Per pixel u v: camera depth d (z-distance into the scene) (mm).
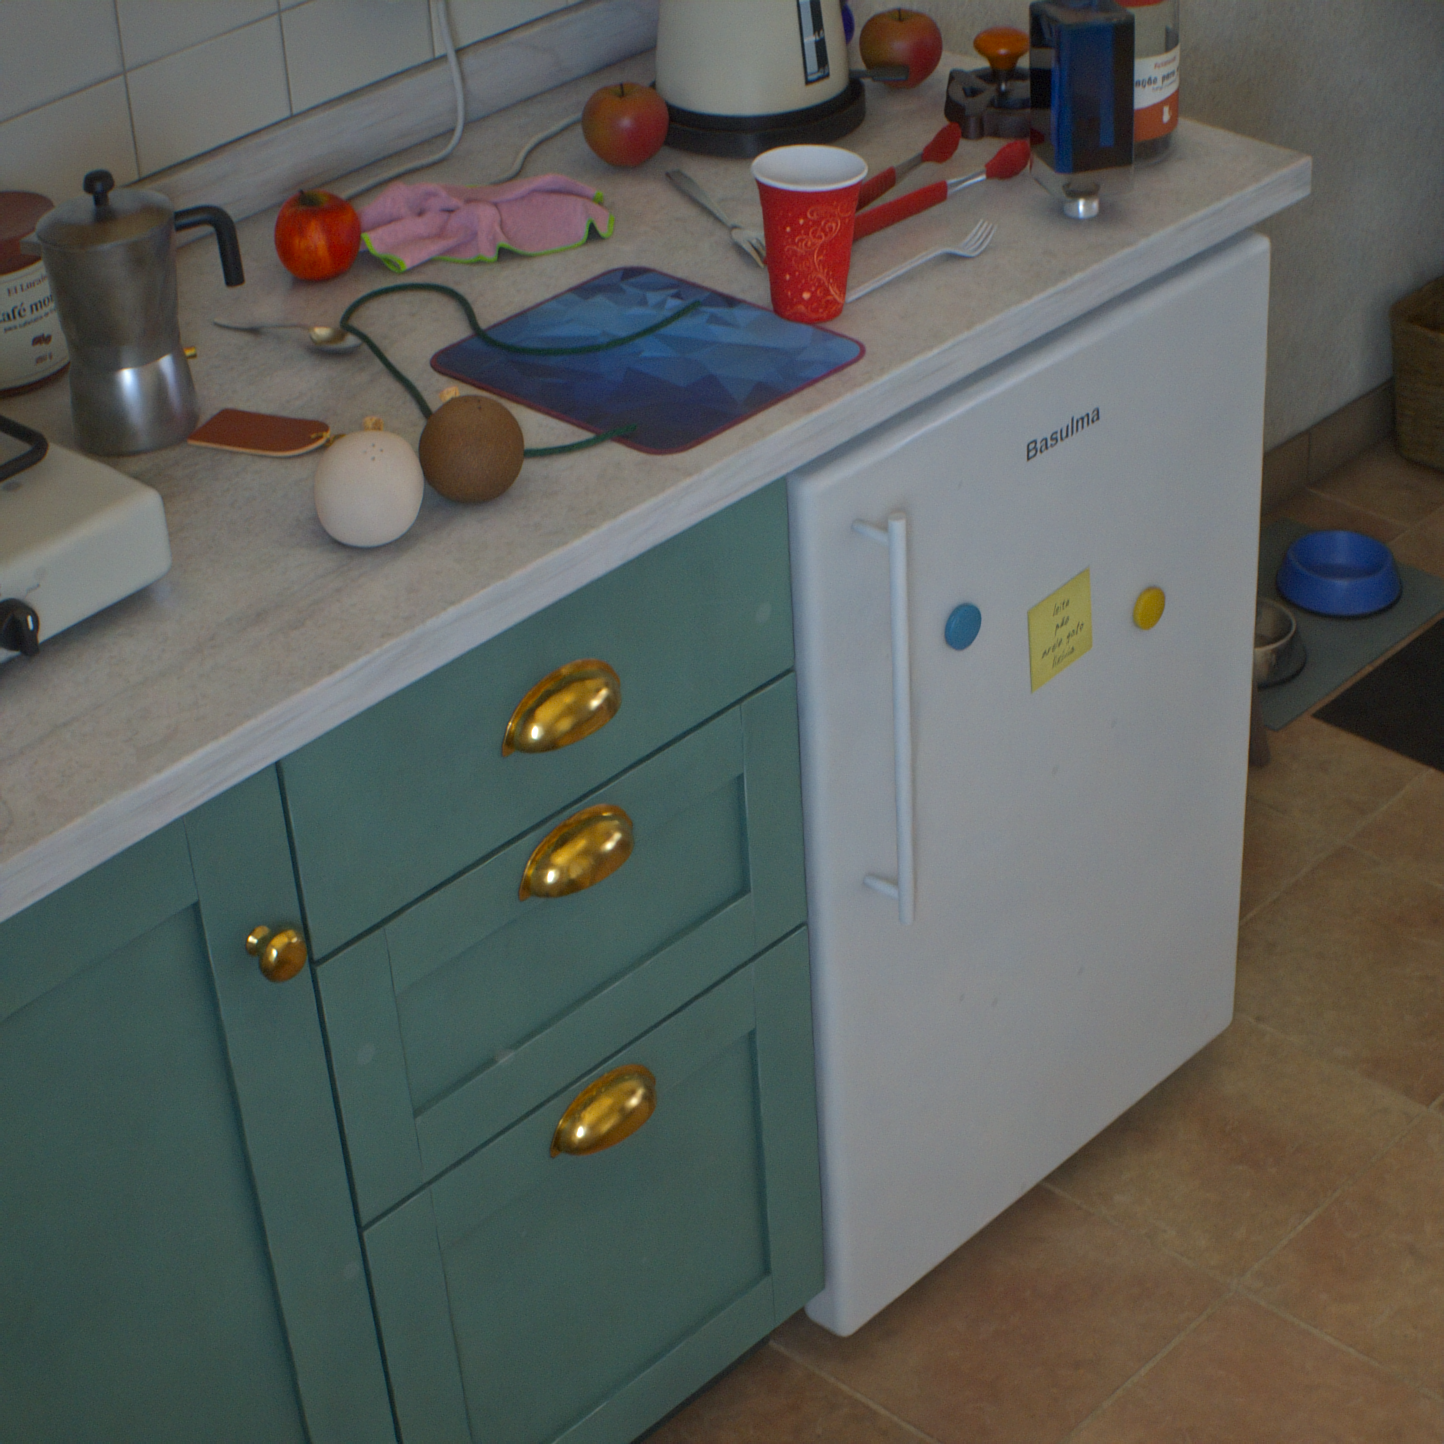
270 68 2230
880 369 1999
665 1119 2201
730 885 2144
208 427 1969
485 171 2307
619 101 2250
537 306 2097
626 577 1910
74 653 1753
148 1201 1819
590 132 2264
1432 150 3615
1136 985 2622
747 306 2082
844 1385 2516
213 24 2169
